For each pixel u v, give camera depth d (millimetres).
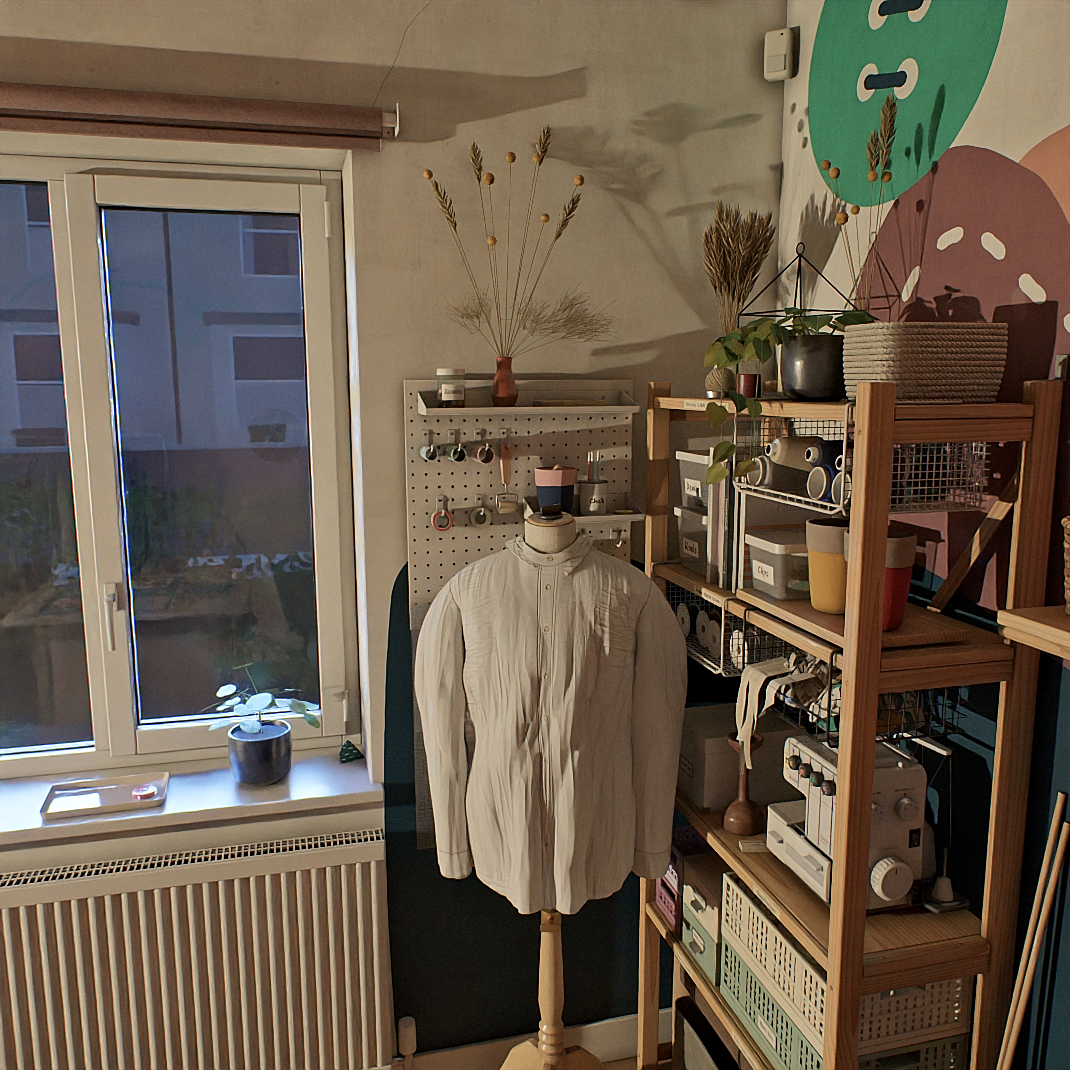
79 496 2231
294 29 1961
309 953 2182
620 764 1949
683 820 2488
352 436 2332
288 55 1965
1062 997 1540
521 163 2119
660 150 2195
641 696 1947
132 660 2328
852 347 1520
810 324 1595
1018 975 1565
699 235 2250
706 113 2209
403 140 2048
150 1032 2112
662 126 2187
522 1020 2459
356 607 2439
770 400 1779
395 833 2291
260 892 2129
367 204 2050
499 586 1919
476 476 2180
